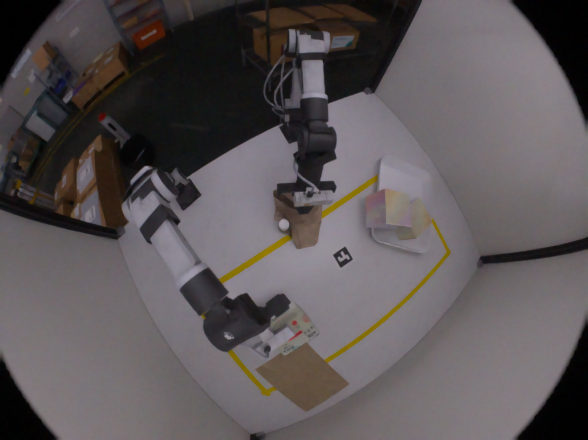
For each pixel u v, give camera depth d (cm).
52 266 24.2
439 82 46.1
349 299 62.1
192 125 159.9
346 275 63.6
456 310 57.0
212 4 204.5
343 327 60.3
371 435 30.3
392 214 51.2
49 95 98.6
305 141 36.3
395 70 59.9
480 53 22.0
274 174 69.1
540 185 24.2
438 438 14.9
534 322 16.7
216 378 54.6
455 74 37.4
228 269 62.6
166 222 25.8
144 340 46.4
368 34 210.8
